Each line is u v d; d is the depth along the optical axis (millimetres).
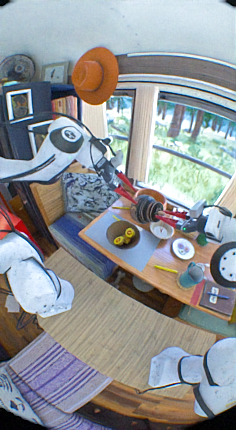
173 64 340
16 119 173
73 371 303
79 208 1060
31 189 788
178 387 153
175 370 178
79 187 947
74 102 738
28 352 327
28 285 210
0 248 219
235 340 122
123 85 562
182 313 597
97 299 507
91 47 381
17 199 1121
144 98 514
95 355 309
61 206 1080
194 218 370
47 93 539
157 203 495
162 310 932
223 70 235
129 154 829
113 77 484
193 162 653
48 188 883
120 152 407
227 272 178
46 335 445
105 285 562
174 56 306
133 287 1129
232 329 422
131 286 1136
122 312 469
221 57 192
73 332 378
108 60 416
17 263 238
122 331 402
